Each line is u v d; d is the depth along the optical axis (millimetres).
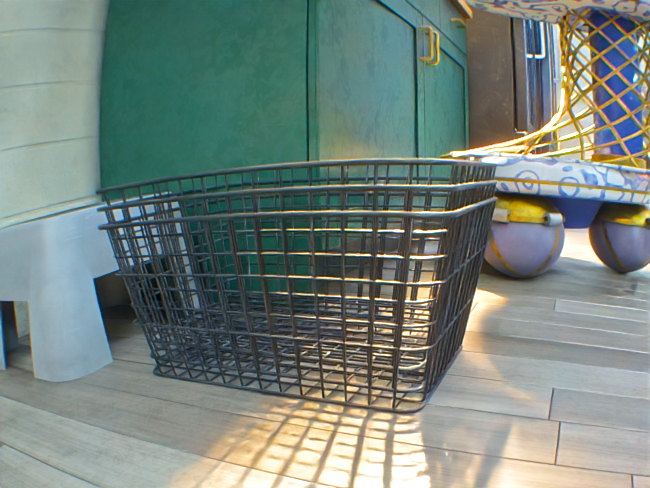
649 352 684
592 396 556
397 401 553
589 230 1190
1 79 595
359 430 497
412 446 469
